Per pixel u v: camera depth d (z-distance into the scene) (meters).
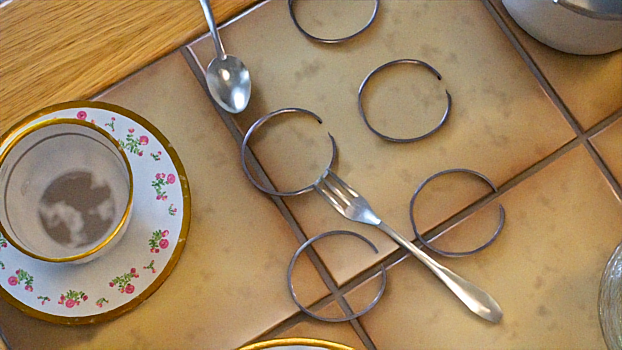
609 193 0.668
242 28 0.692
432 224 0.659
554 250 0.656
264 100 0.678
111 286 0.628
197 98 0.678
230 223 0.656
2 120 0.670
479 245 0.656
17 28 0.688
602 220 0.663
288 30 0.692
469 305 0.641
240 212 0.658
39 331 0.634
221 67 0.679
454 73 0.687
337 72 0.685
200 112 0.675
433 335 0.640
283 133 0.673
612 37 0.652
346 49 0.690
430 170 0.669
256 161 0.670
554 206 0.664
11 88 0.676
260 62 0.686
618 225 0.662
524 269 0.653
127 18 0.691
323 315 0.641
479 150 0.673
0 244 0.632
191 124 0.673
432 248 0.650
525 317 0.644
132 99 0.676
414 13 0.698
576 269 0.653
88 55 0.684
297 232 0.658
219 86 0.677
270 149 0.669
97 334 0.634
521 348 0.639
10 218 0.607
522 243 0.657
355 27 0.694
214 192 0.661
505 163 0.671
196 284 0.645
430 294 0.647
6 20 0.689
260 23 0.693
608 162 0.673
